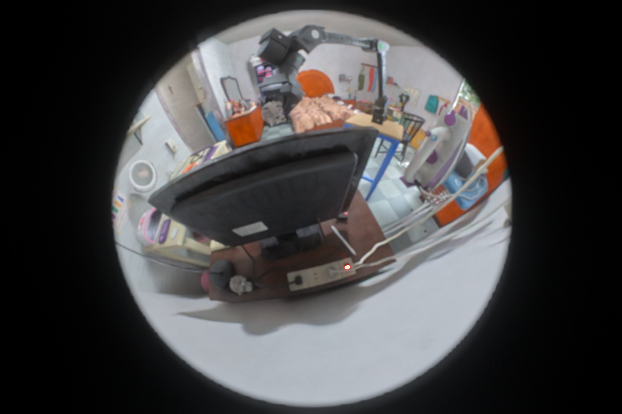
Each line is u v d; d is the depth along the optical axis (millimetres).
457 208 734
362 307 136
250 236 263
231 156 125
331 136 145
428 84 1106
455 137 130
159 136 401
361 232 395
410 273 194
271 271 336
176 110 1066
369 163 1648
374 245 366
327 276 297
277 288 307
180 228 338
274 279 322
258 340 86
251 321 152
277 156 148
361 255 351
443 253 183
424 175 246
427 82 1094
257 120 1745
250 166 146
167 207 131
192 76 1043
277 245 369
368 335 66
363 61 1713
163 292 313
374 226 404
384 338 54
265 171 146
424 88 1254
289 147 142
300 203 213
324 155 163
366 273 319
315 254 362
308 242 371
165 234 309
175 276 457
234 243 270
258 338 91
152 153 371
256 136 1732
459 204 241
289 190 175
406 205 1205
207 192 134
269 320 157
